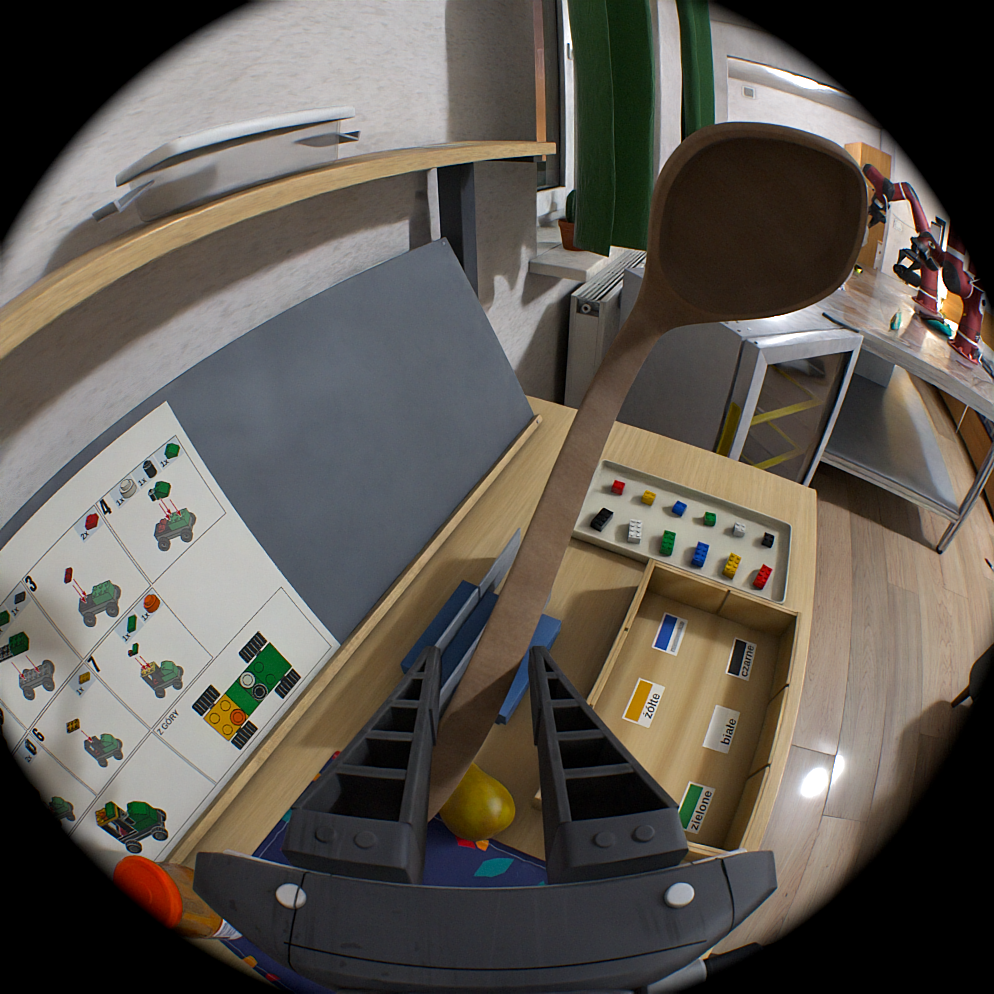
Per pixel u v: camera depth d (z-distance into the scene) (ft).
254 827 1.117
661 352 3.497
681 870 0.211
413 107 1.776
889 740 2.947
